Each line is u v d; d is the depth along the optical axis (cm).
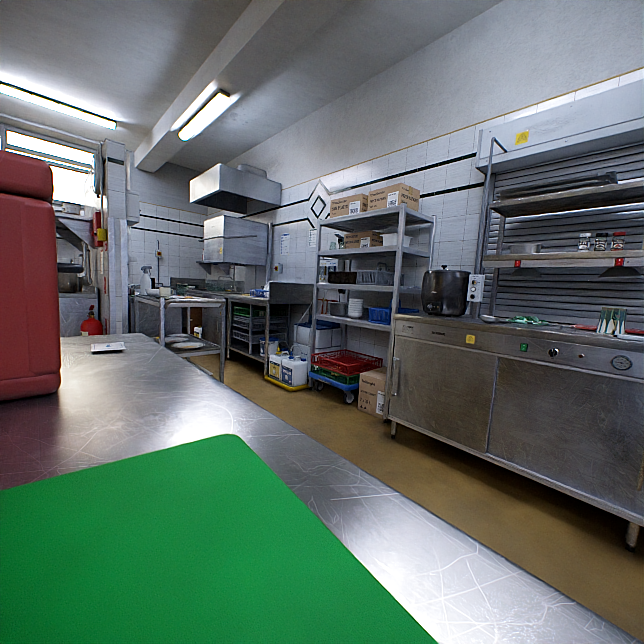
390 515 20.6
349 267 325.2
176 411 35.0
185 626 13.1
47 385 36.6
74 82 339.4
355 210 270.9
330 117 350.2
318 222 290.1
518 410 157.4
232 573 15.6
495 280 214.7
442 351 184.0
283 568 16.1
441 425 186.1
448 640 13.4
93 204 284.1
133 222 251.7
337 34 255.5
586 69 187.1
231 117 393.5
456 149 245.9
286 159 414.7
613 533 139.2
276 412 250.5
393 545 18.2
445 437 184.5
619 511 128.7
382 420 246.4
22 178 33.1
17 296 34.0
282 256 428.5
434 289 203.2
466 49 238.2
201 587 14.8
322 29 251.4
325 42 264.6
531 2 206.3
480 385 168.5
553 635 13.8
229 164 537.7
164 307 188.9
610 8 178.4
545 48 201.6
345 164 335.8
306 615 13.8
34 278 34.7
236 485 22.4
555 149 181.8
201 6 236.5
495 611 14.7
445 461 191.3
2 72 329.0
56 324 36.8
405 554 17.6
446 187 253.0
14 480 22.0
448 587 15.8
